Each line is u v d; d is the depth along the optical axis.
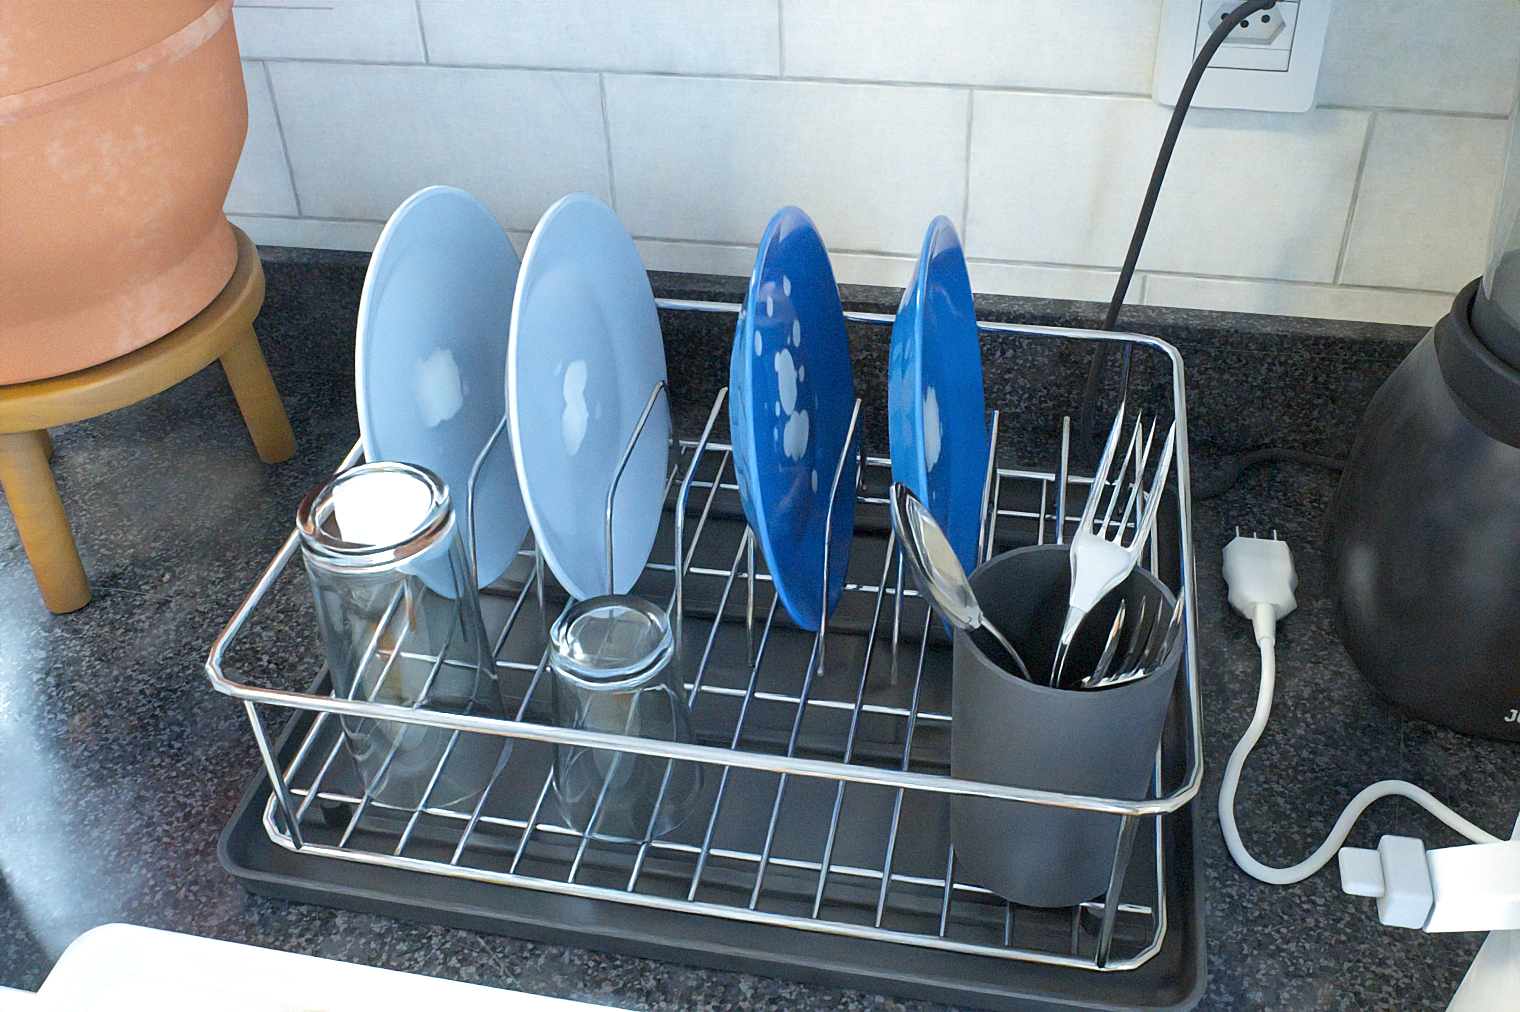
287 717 0.692
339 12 0.799
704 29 0.764
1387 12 0.689
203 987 0.570
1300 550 0.762
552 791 0.645
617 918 0.590
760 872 0.577
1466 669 0.626
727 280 0.847
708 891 0.599
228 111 0.683
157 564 0.786
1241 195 0.760
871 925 0.583
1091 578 0.533
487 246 0.723
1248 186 0.756
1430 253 0.758
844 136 0.785
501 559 0.722
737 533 0.784
